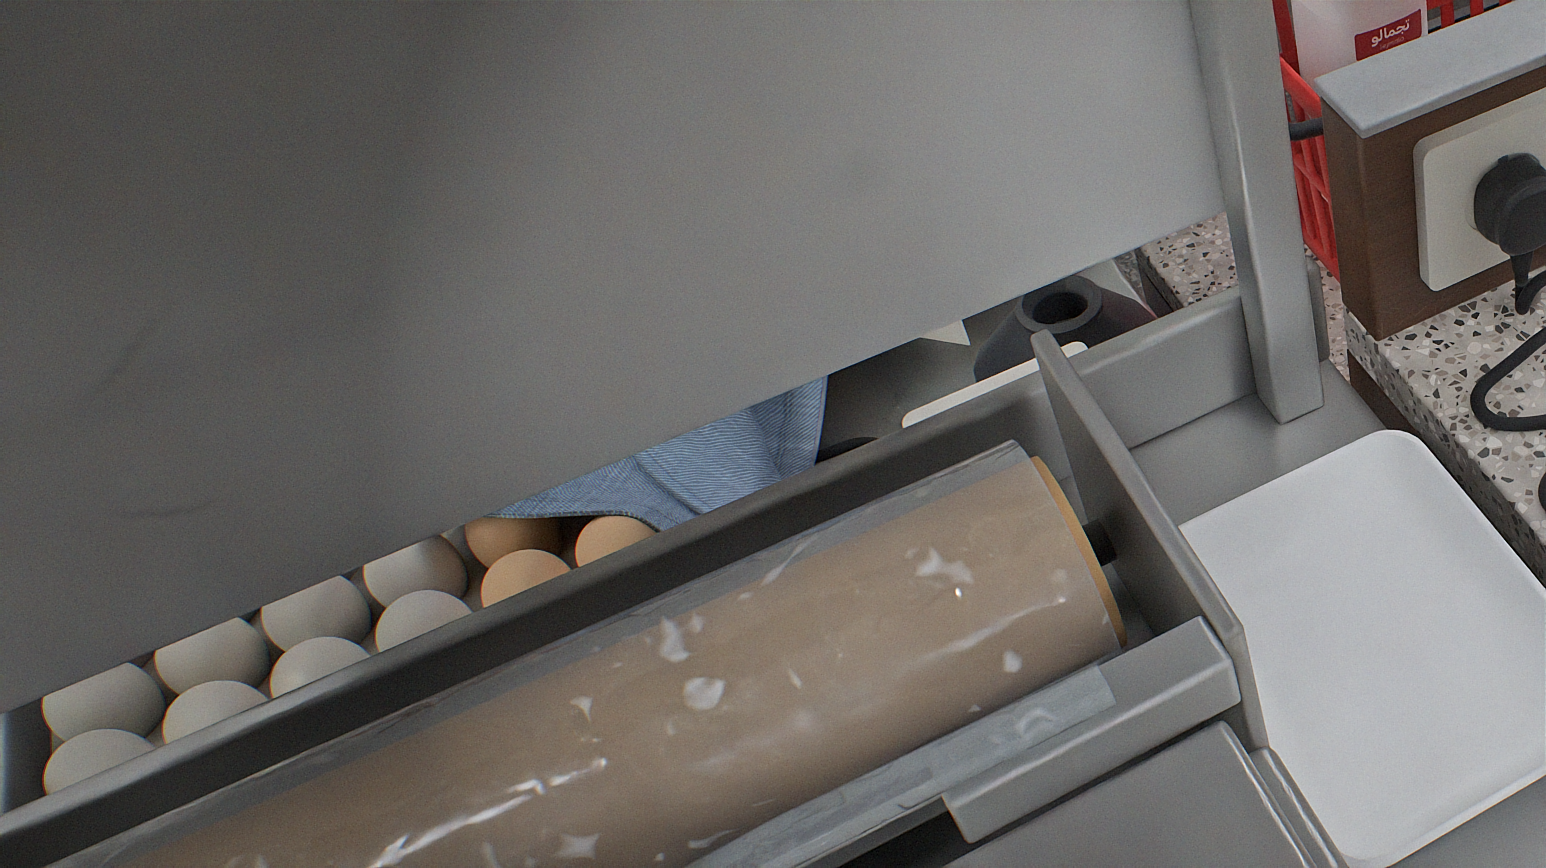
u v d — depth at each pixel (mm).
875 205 564
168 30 416
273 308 475
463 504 551
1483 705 615
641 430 571
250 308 471
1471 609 646
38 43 402
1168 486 701
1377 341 758
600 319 534
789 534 639
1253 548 669
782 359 584
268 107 440
